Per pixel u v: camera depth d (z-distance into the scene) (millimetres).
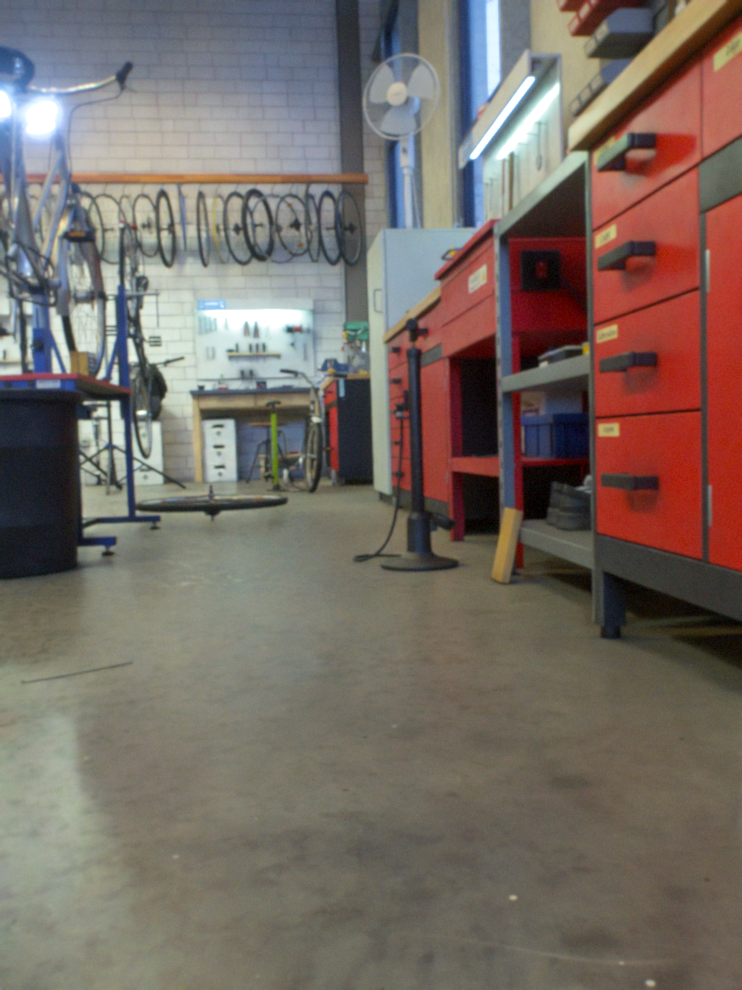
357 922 652
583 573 2258
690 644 1470
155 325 9046
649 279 1289
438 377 3314
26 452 2480
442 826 809
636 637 1533
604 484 1379
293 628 1697
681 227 1187
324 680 1318
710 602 1148
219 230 8658
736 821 801
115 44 8858
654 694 1196
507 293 2253
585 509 2013
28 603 2072
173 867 747
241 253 9103
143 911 677
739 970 580
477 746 1016
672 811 826
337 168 9163
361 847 772
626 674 1300
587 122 1433
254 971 596
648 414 1531
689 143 1157
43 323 3150
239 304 8964
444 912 662
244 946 626
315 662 1428
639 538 1357
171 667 1426
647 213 1288
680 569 1227
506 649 1475
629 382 1372
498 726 1084
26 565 2504
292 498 5744
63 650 1572
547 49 4242
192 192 9016
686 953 601
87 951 626
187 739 1072
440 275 2940
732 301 1068
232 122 9022
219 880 722
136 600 2066
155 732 1102
